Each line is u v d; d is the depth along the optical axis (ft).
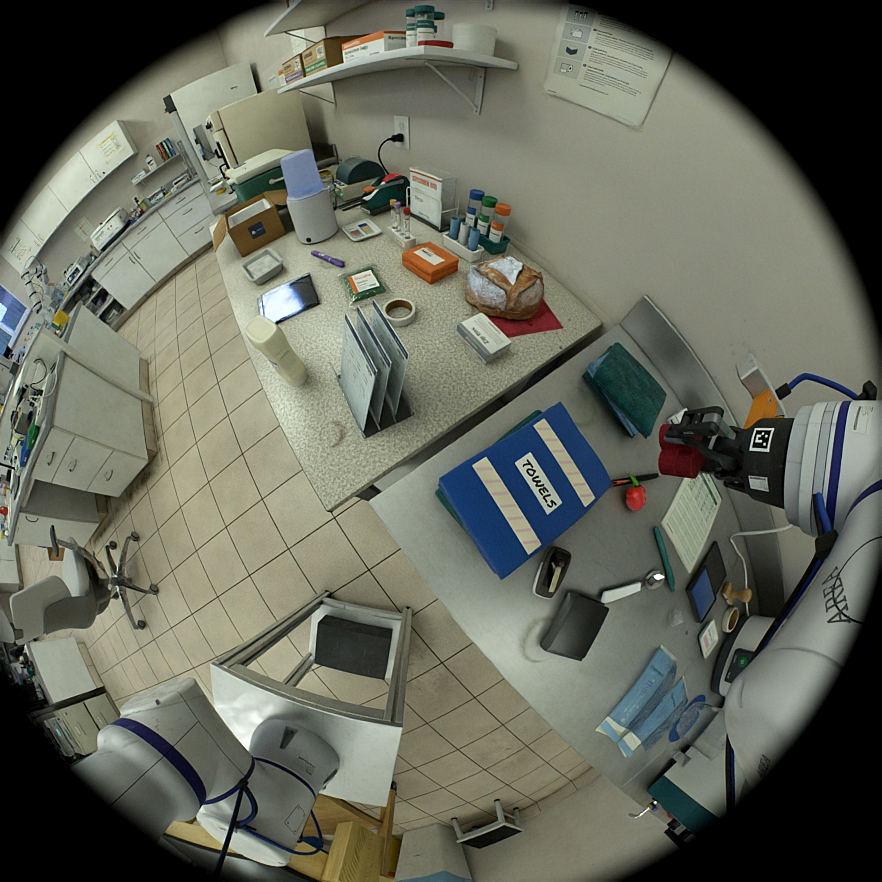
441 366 1.475
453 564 1.083
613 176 0.756
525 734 2.889
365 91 1.130
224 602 3.504
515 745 2.815
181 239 4.946
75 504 2.719
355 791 0.855
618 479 1.149
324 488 1.292
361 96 1.221
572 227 1.282
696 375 1.104
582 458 0.940
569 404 1.284
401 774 2.620
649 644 0.924
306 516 3.968
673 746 0.585
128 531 3.684
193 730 0.443
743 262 0.453
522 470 0.922
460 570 1.076
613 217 0.981
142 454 3.650
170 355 4.882
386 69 0.739
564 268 1.605
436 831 1.750
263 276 1.637
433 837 1.575
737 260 0.480
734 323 0.705
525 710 3.068
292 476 4.137
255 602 3.551
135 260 4.102
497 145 1.116
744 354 0.728
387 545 3.880
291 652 3.346
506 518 0.879
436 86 0.825
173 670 2.911
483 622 1.013
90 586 1.907
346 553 3.835
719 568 0.999
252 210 1.792
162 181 3.151
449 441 3.544
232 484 4.069
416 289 1.641
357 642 2.768
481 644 0.984
